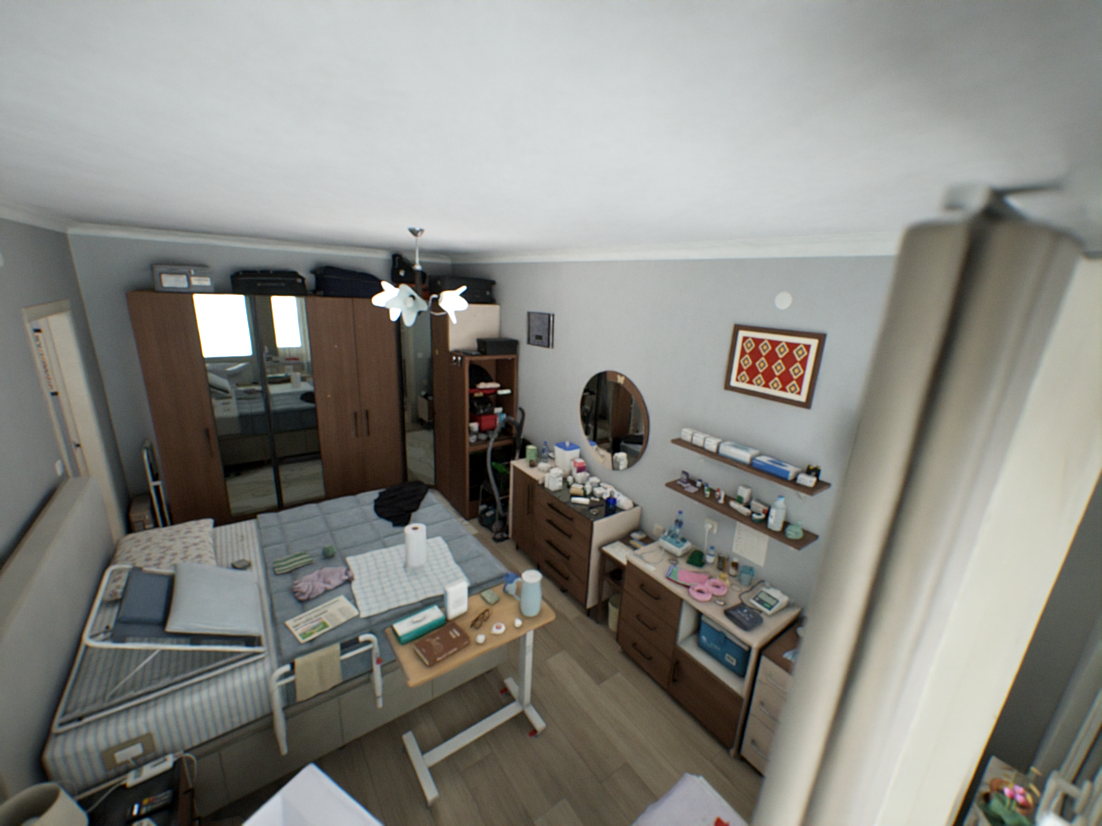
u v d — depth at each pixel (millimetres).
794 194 1324
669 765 2423
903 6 466
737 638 2471
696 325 2876
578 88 699
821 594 468
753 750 2370
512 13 514
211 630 1943
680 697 2709
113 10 552
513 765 2380
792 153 954
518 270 4475
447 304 2932
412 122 890
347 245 4640
